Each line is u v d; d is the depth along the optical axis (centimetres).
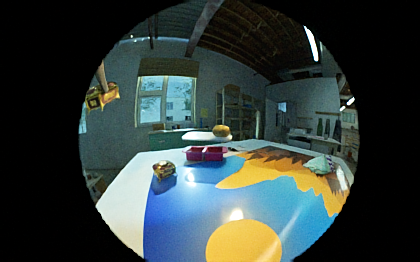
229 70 241.8
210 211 18.4
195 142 179.0
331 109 121.8
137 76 117.1
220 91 221.3
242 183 30.5
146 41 92.6
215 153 48.9
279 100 303.7
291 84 236.4
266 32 98.0
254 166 43.6
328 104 128.1
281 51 138.9
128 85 111.8
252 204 20.0
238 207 19.6
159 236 8.5
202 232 12.1
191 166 43.9
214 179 33.6
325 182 17.4
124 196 14.8
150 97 161.8
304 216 10.3
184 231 11.6
